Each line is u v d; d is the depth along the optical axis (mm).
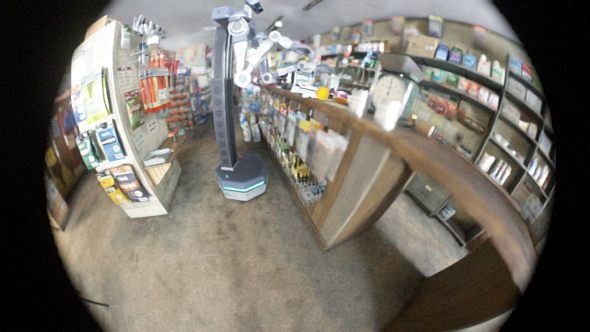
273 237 973
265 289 650
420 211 1393
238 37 465
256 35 705
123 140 426
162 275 487
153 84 515
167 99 715
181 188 1150
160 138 890
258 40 737
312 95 745
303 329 467
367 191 545
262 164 1316
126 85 339
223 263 724
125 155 473
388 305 566
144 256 513
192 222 901
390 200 923
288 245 938
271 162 1808
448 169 230
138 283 337
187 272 587
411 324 309
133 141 511
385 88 598
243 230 970
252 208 1162
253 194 1205
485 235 667
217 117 879
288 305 587
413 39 987
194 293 496
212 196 1173
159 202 784
